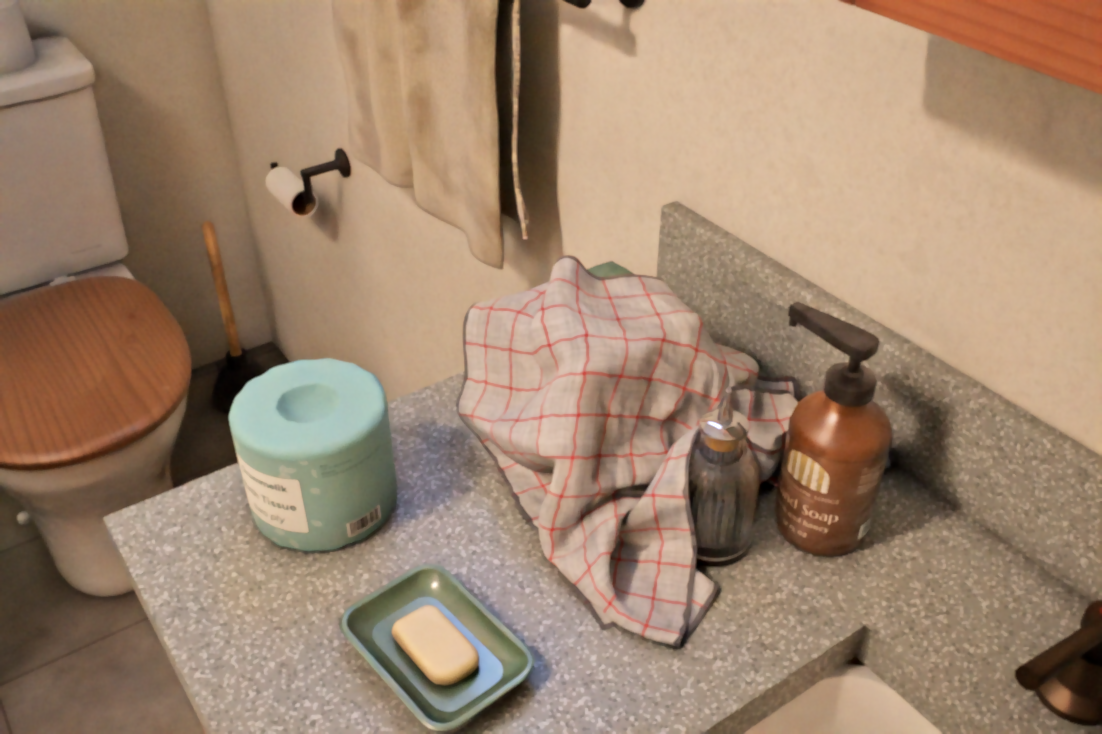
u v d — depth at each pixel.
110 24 1.921
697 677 0.696
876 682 0.735
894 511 0.817
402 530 0.802
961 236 0.754
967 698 0.683
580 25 1.043
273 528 0.775
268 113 1.923
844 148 0.816
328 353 2.137
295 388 0.782
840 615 0.737
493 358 0.827
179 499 0.829
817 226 0.869
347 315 1.953
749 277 0.929
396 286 1.697
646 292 0.828
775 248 0.921
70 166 1.806
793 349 0.914
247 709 0.677
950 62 0.712
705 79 0.919
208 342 2.376
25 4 1.826
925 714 0.710
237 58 1.959
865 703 0.744
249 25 1.842
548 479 0.842
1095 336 0.694
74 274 1.927
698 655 0.710
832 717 0.751
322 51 1.610
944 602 0.746
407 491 0.836
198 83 2.069
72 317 1.727
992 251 0.737
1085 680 0.657
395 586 0.737
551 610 0.741
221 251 2.281
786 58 0.833
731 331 0.978
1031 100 0.673
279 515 0.762
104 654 1.763
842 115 0.806
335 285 1.950
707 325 1.005
